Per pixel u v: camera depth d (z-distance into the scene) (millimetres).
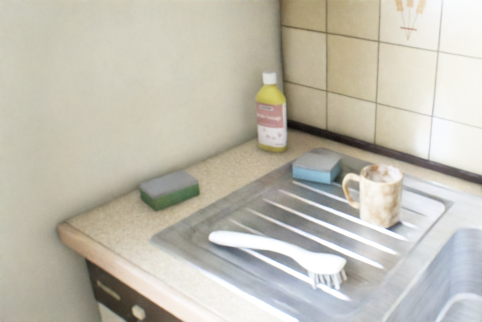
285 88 1248
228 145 1125
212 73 1034
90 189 850
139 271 706
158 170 968
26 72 719
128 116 882
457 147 1028
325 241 801
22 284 783
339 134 1193
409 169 1073
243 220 853
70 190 818
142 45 875
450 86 992
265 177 996
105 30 809
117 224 816
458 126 1011
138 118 901
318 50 1150
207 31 997
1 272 751
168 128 966
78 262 861
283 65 1226
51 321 841
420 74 1021
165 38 914
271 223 849
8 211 740
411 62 1024
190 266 722
